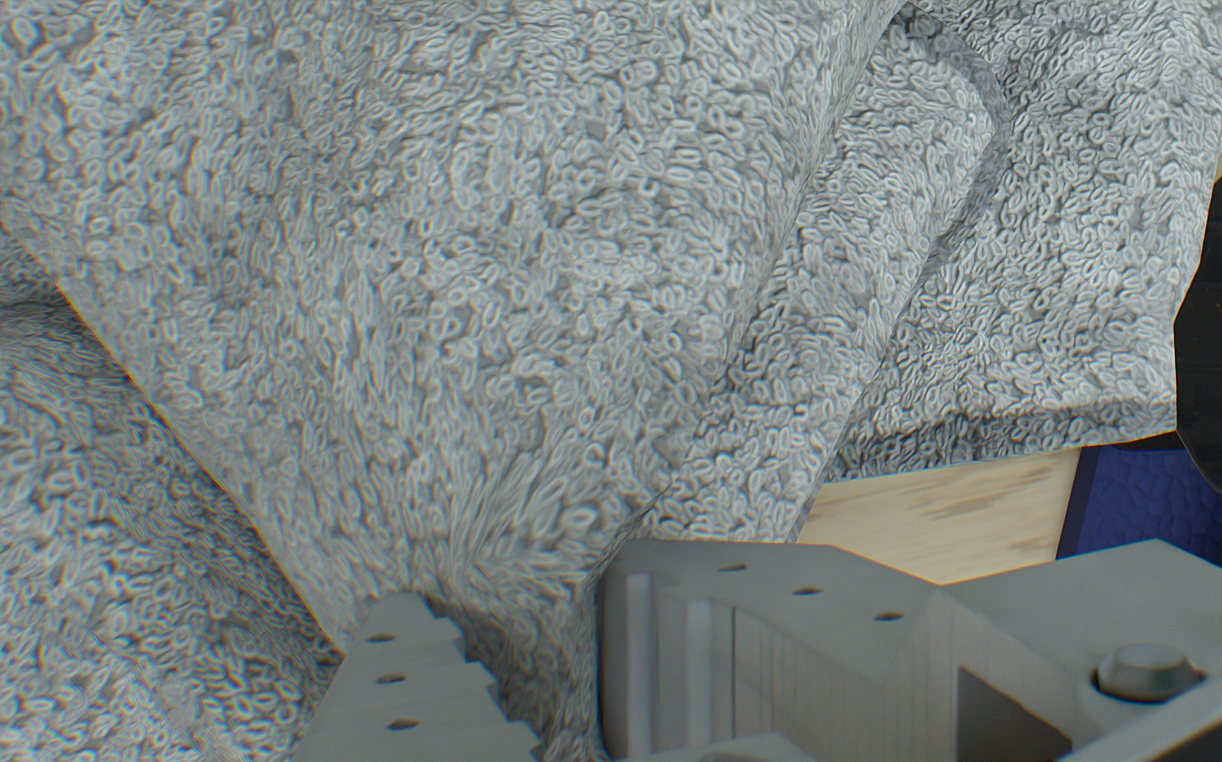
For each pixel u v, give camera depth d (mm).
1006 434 256
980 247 262
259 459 194
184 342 197
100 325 202
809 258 235
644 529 214
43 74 204
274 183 197
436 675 167
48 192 202
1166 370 256
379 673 168
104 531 194
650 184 193
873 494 295
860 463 263
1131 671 134
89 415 201
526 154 192
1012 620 145
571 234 190
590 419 186
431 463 187
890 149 245
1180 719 100
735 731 181
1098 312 256
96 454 198
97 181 201
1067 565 154
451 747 153
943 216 247
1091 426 254
